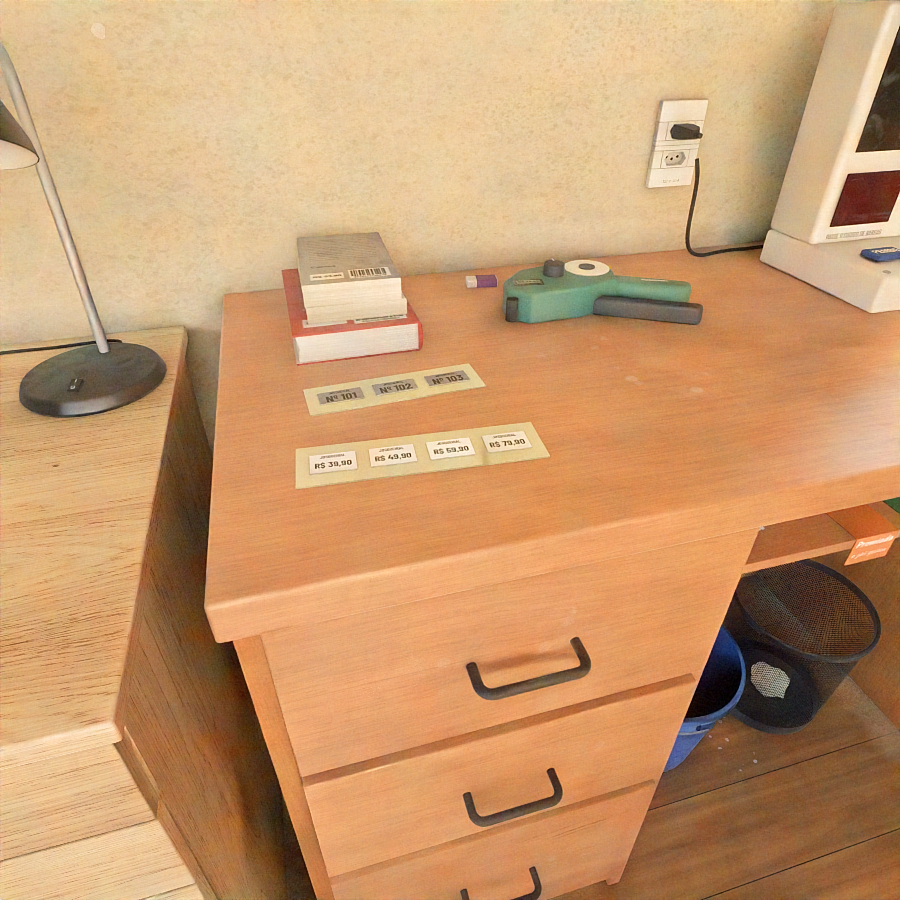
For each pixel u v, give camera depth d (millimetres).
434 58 767
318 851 697
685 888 1041
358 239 793
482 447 548
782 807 1146
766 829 1116
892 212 867
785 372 663
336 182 818
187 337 872
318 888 751
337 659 487
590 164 896
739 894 1034
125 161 741
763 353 701
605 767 733
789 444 553
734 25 841
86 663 415
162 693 530
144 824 471
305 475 516
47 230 760
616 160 903
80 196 749
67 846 460
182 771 551
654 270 928
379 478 514
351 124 784
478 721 597
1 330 810
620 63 829
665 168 920
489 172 864
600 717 659
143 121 724
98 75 689
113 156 735
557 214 925
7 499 556
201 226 804
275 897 922
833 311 798
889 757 1223
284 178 798
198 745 621
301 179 804
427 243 897
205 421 962
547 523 468
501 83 804
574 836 830
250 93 736
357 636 478
